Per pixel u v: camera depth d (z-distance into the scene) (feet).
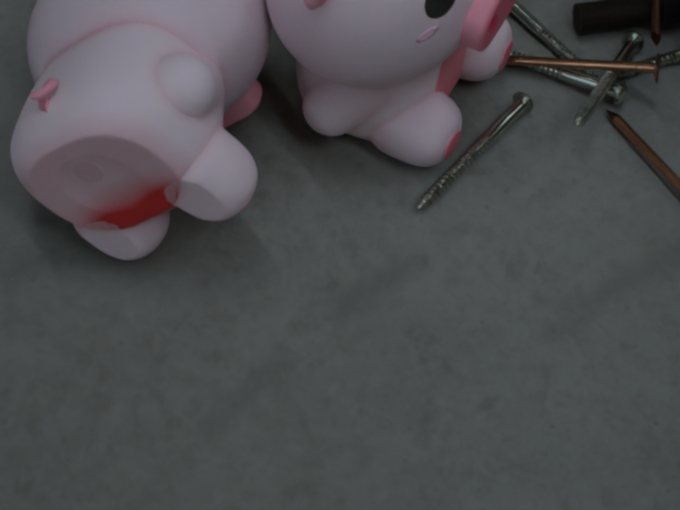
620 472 1.296
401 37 1.256
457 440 1.308
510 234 1.418
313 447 1.302
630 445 1.309
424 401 1.327
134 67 1.228
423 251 1.407
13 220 1.414
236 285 1.383
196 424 1.311
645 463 1.300
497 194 1.441
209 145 1.253
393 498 1.279
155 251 1.400
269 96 1.495
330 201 1.433
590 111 1.430
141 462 1.291
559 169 1.458
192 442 1.302
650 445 1.309
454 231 1.419
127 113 1.212
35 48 1.345
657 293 1.389
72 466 1.287
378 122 1.405
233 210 1.283
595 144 1.474
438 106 1.401
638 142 1.459
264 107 1.488
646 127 1.487
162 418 1.313
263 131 1.473
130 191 1.278
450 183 1.431
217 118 1.275
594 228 1.424
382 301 1.378
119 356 1.343
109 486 1.279
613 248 1.413
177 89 1.221
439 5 1.253
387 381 1.336
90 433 1.304
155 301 1.373
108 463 1.290
